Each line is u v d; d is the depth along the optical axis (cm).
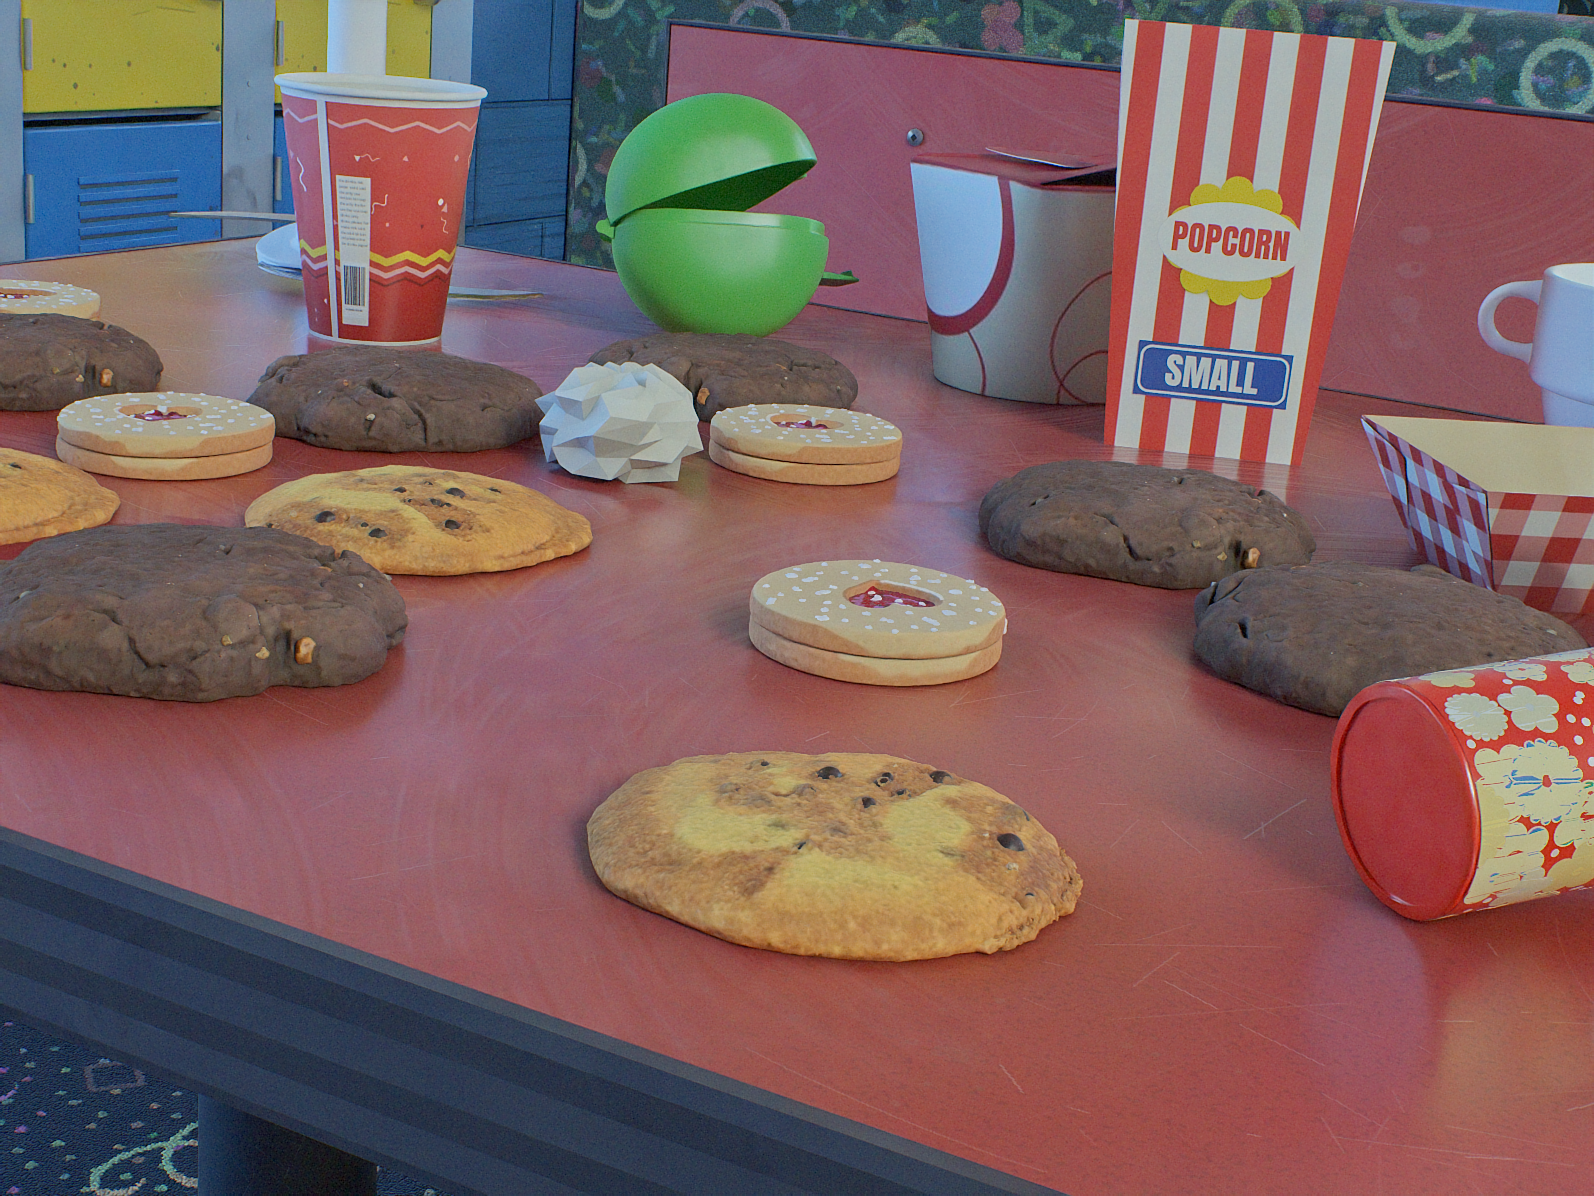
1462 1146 37.7
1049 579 69.8
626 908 44.1
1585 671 46.5
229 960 42.3
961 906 43.5
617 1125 38.6
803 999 41.0
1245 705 59.4
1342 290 140.0
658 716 54.9
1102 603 67.7
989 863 45.0
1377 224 138.1
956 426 90.8
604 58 387.2
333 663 54.6
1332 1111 38.5
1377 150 137.1
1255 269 86.5
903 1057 39.1
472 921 43.0
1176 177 85.8
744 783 47.4
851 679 58.4
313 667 54.5
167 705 52.9
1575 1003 43.4
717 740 53.6
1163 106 85.0
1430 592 63.1
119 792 47.7
